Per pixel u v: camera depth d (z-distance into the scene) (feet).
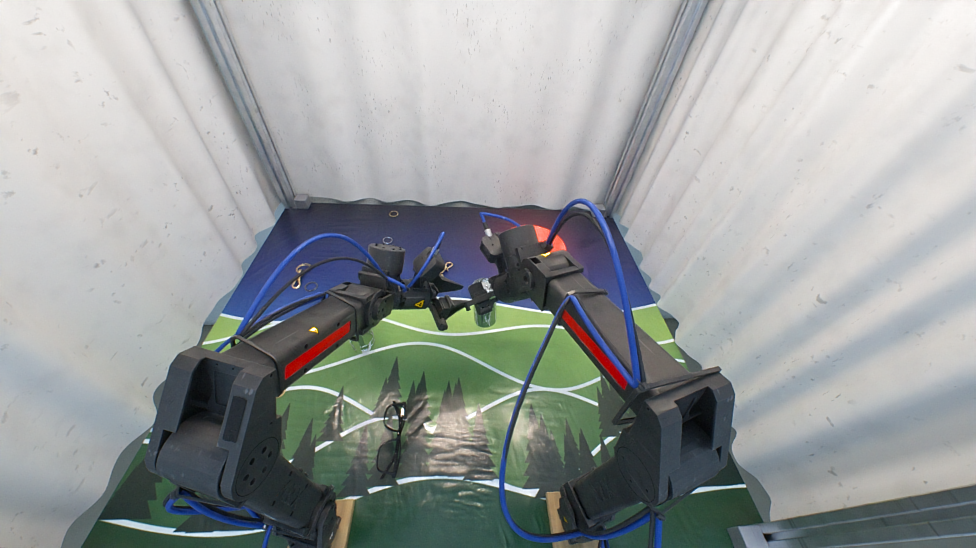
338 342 1.391
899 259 1.461
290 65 2.918
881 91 1.550
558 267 1.473
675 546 1.898
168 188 2.284
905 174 1.452
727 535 1.948
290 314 2.799
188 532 1.794
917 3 1.394
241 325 1.057
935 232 1.346
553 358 2.682
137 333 2.106
